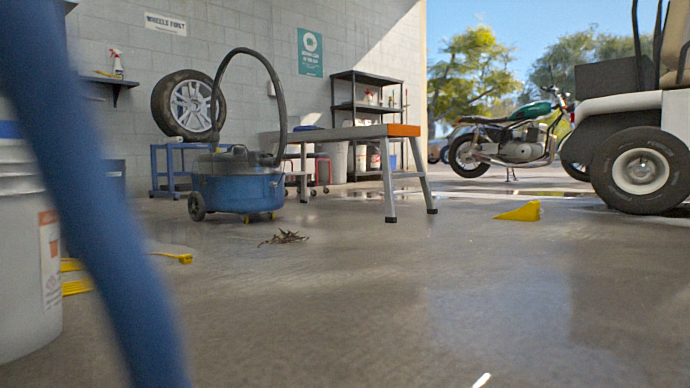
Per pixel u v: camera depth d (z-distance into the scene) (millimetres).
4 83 92
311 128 2624
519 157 4915
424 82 7591
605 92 2318
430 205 2322
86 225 105
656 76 2186
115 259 109
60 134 99
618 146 2123
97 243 107
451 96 27194
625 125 2158
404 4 7033
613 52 44442
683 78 1935
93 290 110
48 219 742
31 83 93
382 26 6607
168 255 1373
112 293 110
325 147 5137
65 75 97
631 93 2088
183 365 131
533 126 4807
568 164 4685
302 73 5391
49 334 747
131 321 113
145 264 115
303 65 5399
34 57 92
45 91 95
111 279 109
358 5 6161
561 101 4632
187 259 1309
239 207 2026
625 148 2107
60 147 100
